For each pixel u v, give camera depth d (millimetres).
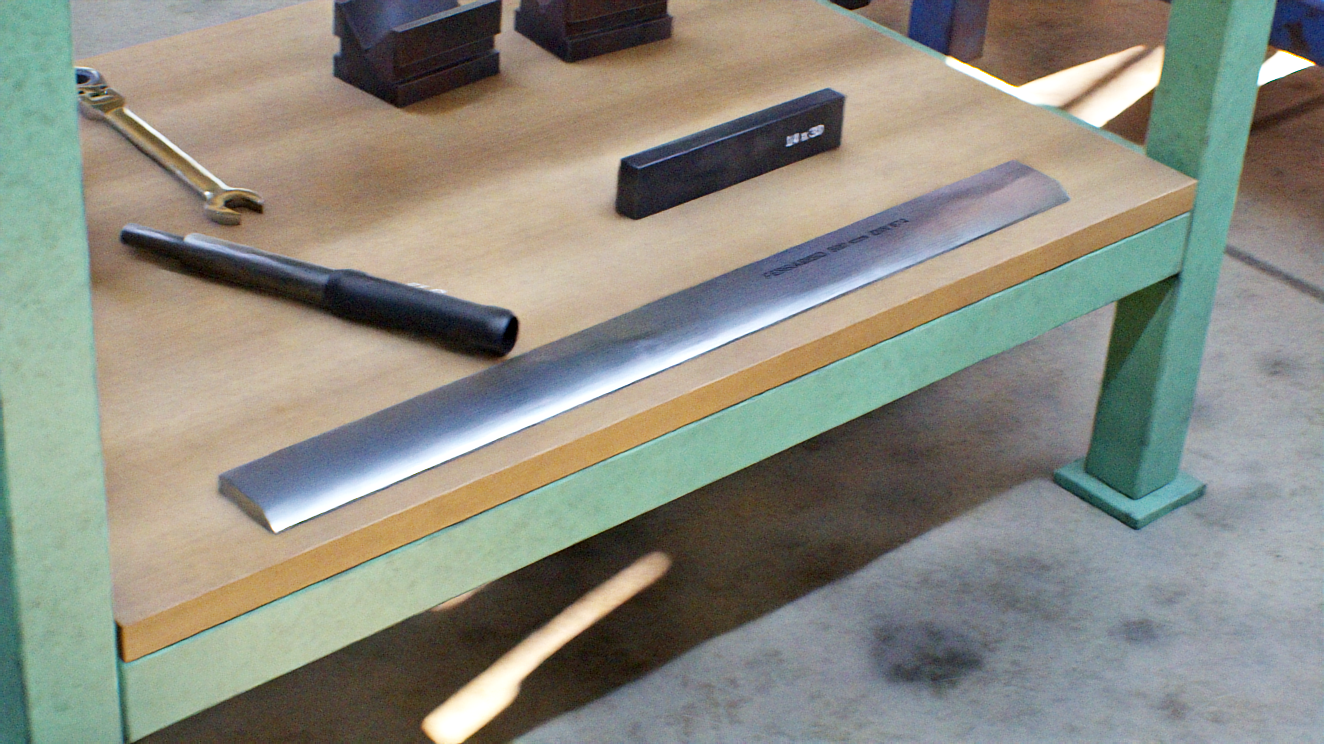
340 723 1192
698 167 1216
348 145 1253
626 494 1066
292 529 956
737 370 1083
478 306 1072
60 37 766
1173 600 1327
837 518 1375
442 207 1200
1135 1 2085
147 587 917
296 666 969
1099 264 1253
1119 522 1390
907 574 1332
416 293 1080
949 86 1368
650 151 1202
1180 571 1351
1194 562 1360
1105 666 1272
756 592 1308
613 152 1266
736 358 1092
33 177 782
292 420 1024
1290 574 1356
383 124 1277
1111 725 1230
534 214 1200
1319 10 1586
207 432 1012
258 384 1047
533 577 1307
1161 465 1395
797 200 1232
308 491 966
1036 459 1442
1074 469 1420
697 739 1199
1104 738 1220
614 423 1039
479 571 1021
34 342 811
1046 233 1218
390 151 1250
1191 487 1412
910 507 1389
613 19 1374
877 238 1185
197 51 1342
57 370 823
